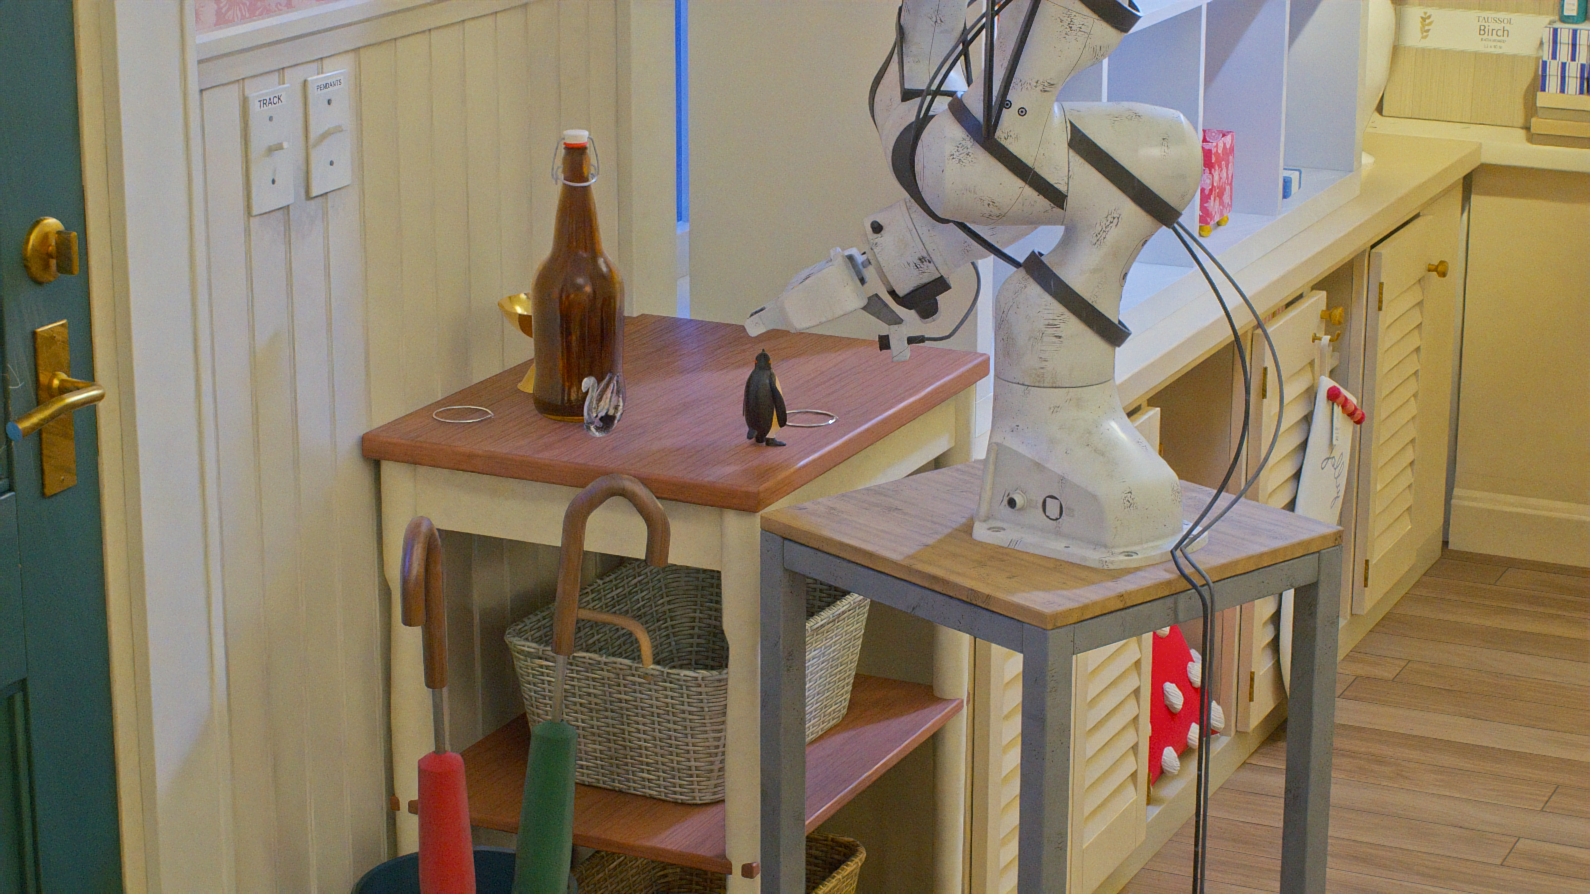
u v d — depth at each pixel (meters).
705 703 3.400
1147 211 2.984
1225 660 4.781
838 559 3.055
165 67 2.976
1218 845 4.579
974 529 3.052
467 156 3.499
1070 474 3.000
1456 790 4.775
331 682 3.382
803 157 3.839
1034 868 2.924
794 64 3.814
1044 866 2.917
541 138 3.635
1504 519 5.812
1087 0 2.908
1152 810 4.541
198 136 3.028
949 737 3.780
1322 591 3.090
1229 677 4.785
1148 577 2.947
